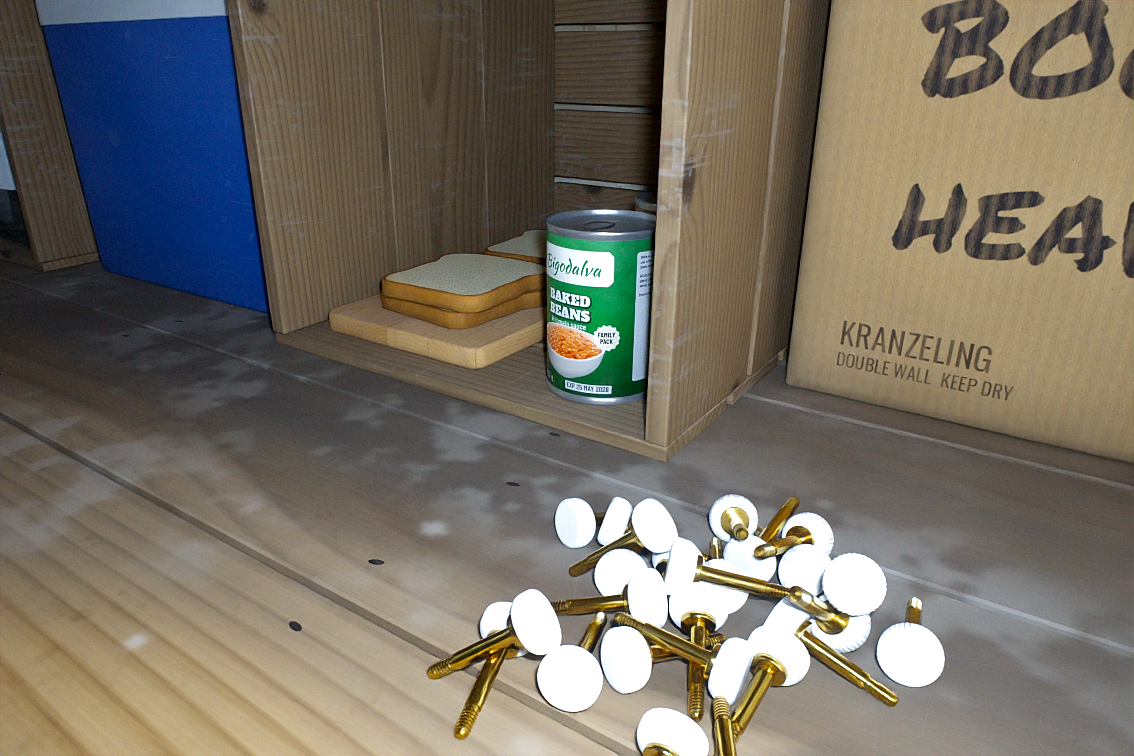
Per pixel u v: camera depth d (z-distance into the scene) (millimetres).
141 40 667
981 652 308
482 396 519
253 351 619
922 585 352
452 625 323
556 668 275
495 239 821
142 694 286
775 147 487
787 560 335
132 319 693
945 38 434
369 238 676
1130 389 438
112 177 767
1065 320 446
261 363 596
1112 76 398
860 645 303
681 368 440
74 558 363
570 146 857
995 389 479
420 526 390
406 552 370
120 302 739
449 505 409
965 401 492
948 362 490
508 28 764
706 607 301
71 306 728
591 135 838
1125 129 402
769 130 471
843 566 297
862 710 281
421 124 696
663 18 752
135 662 301
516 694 294
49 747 263
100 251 832
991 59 425
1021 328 460
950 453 465
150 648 308
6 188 859
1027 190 437
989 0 417
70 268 857
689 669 288
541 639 275
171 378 566
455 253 701
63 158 834
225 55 614
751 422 503
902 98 456
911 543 378
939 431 492
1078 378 452
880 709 281
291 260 613
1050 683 292
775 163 493
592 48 804
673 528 337
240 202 668
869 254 496
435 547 374
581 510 364
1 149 839
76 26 713
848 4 456
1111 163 411
